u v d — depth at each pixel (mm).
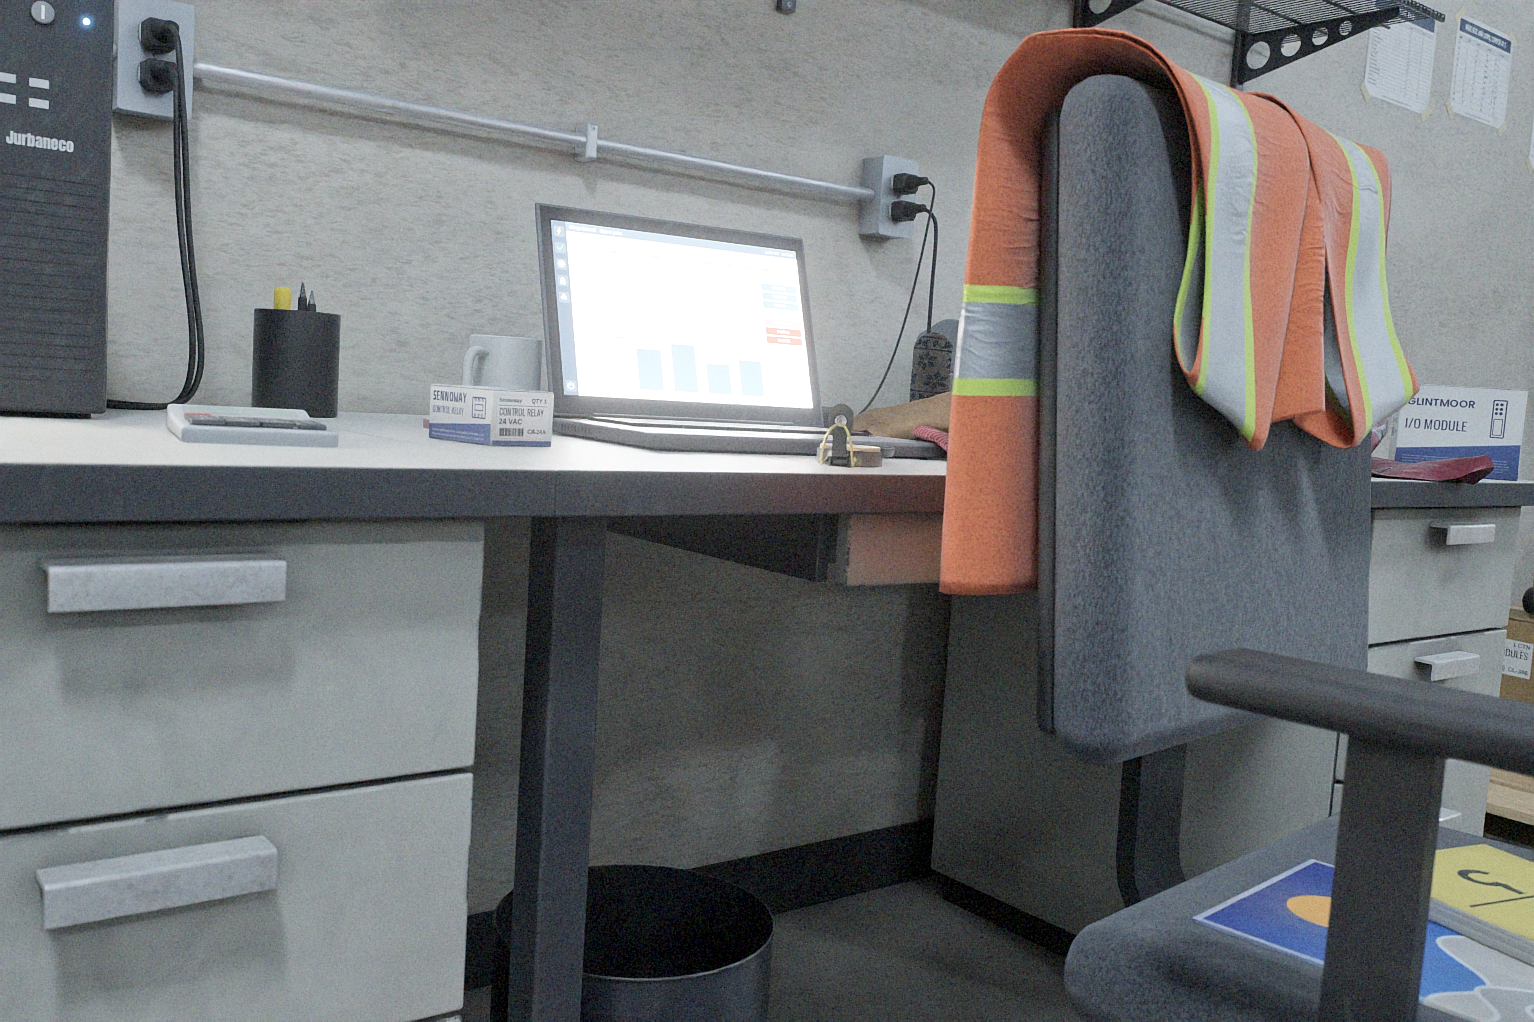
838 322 1960
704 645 1876
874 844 2124
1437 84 2945
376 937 834
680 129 1756
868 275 1986
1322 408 933
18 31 982
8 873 702
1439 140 2978
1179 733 884
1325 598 1039
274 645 774
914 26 1986
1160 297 846
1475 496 1614
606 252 1381
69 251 1019
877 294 2001
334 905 815
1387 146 2845
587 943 1356
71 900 698
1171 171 852
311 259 1480
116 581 694
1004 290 868
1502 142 3161
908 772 2159
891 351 2032
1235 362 873
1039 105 873
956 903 2090
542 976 931
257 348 1319
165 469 694
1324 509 1034
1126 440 826
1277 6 2303
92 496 674
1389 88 2822
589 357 1346
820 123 1898
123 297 1368
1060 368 845
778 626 1955
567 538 903
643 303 1392
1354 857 638
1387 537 1564
